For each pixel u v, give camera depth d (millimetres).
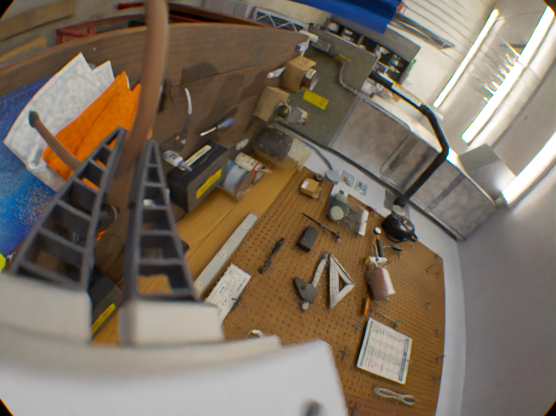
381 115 1316
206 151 702
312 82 1029
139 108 60
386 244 1210
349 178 1538
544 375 336
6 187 171
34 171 186
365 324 845
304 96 1443
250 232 958
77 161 90
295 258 951
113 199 448
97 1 554
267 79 849
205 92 553
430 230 1530
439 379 735
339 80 1253
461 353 890
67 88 196
